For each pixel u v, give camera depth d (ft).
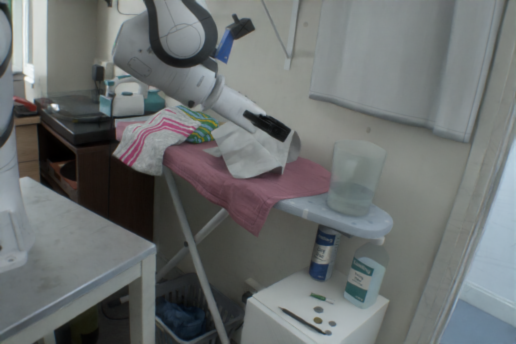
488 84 2.724
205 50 1.932
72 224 2.339
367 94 3.275
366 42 3.189
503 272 6.299
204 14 1.861
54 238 2.173
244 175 3.342
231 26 2.353
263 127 2.447
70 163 6.033
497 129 2.751
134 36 2.112
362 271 3.299
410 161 3.325
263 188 3.187
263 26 4.215
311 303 3.397
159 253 6.525
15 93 5.998
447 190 3.133
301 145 4.128
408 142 3.311
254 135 3.810
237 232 5.071
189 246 4.612
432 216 3.257
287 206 3.055
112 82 4.586
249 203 3.167
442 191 3.164
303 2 3.806
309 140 4.046
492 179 2.861
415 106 3.064
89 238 2.231
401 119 3.139
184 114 4.203
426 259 3.350
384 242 3.623
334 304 3.415
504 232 6.213
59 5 6.163
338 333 3.078
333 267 3.695
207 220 5.476
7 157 1.835
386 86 3.143
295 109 4.105
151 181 5.952
